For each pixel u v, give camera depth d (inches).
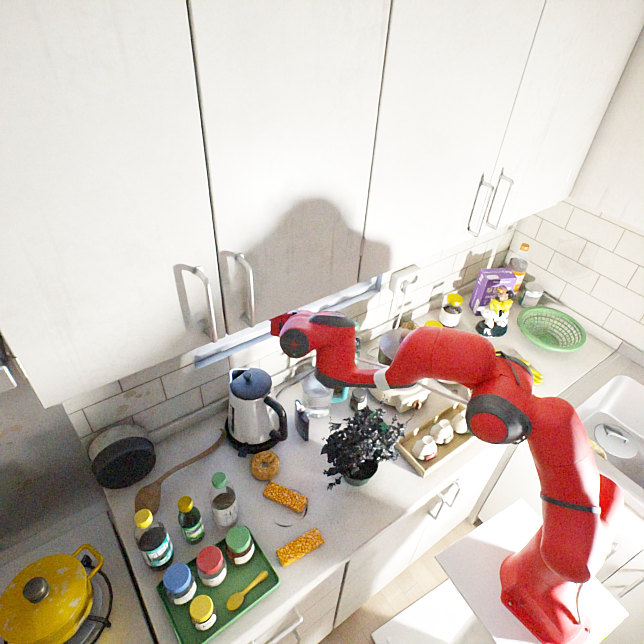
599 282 68.73
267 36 22.52
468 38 30.46
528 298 75.21
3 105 17.97
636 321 66.22
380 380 39.16
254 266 30.49
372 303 64.05
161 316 28.23
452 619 69.13
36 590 35.69
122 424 47.54
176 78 21.12
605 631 42.40
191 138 23.12
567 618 40.30
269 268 31.41
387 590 72.25
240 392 48.33
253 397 48.03
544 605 40.75
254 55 22.66
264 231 29.33
